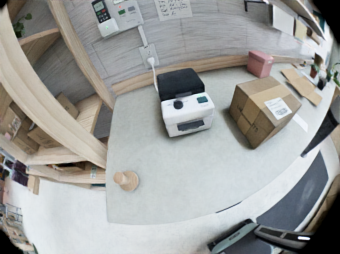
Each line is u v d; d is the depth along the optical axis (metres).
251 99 0.206
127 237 0.663
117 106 0.509
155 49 0.440
